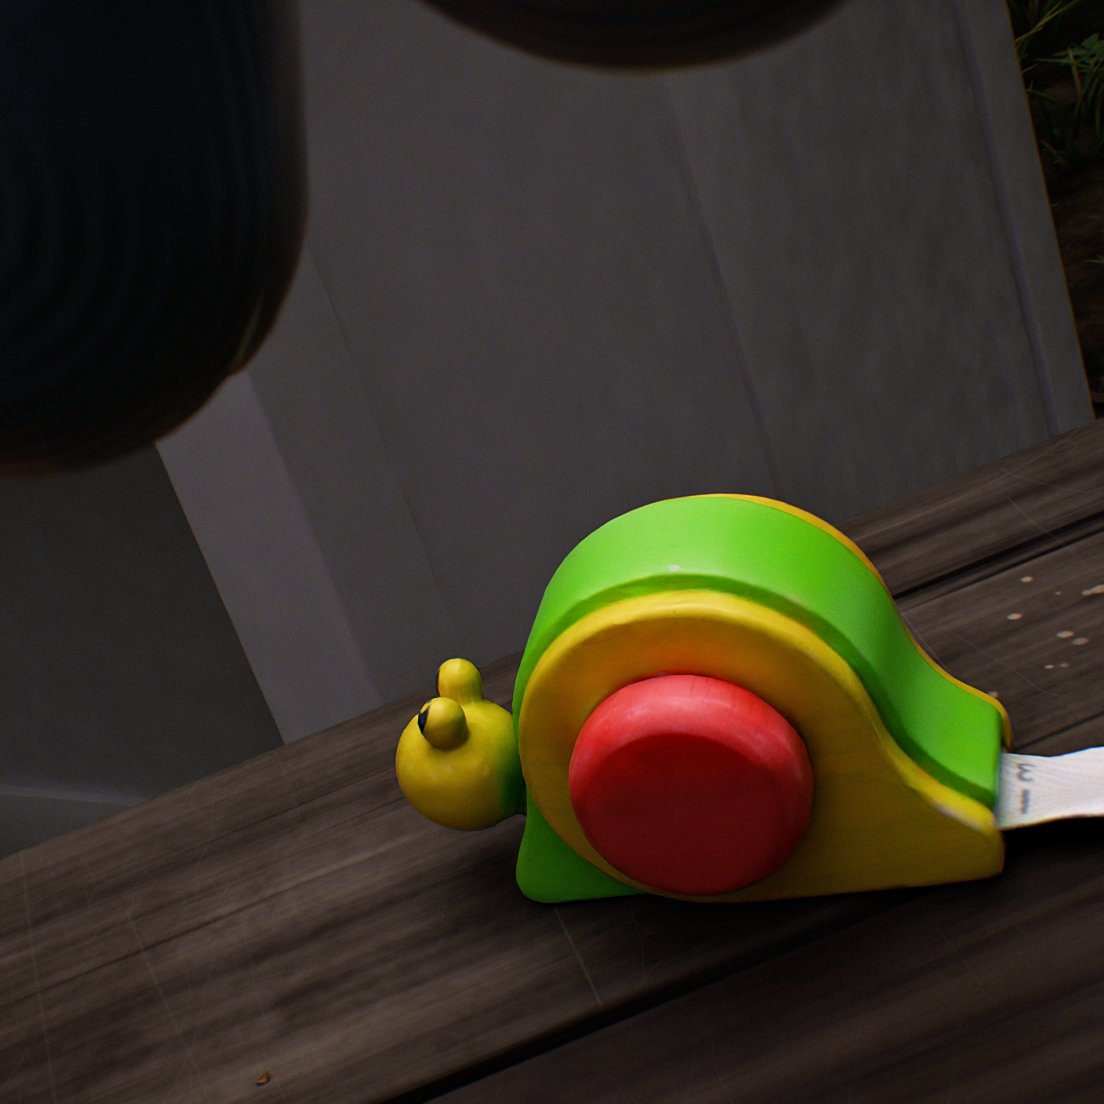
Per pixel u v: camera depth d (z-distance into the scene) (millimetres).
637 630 420
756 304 1052
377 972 463
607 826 426
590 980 445
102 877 513
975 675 485
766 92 1065
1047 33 2594
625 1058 426
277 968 473
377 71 831
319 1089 442
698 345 1020
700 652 420
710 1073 417
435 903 475
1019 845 446
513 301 903
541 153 917
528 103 909
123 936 495
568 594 432
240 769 531
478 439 887
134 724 1426
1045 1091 392
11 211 53
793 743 418
